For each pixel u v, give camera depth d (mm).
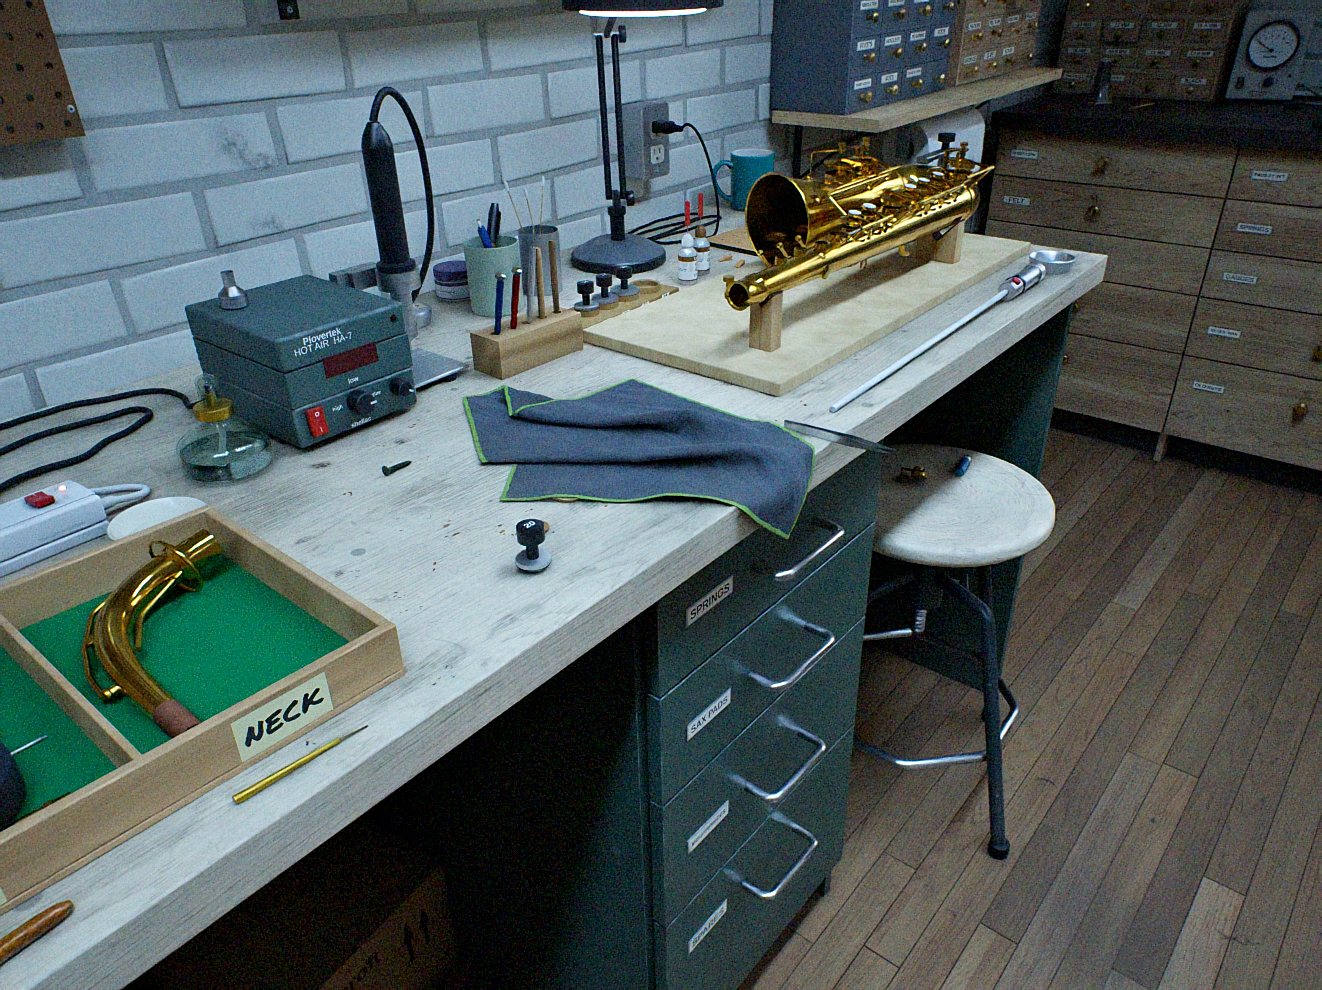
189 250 1137
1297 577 2251
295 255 1241
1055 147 2582
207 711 618
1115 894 1518
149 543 712
